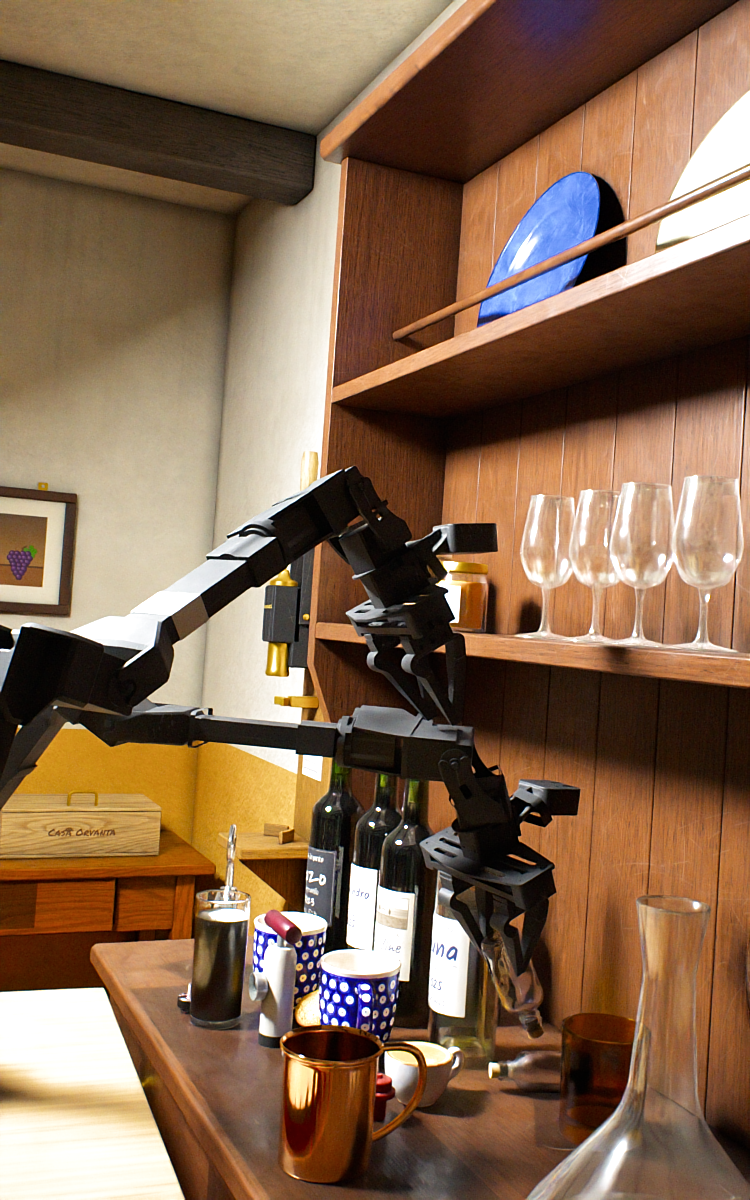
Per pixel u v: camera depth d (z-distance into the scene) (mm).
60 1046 1198
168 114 2403
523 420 1575
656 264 1008
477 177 1753
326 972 1259
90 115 2339
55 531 2892
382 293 1740
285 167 2505
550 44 1352
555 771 1440
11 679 718
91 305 2939
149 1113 1054
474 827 1055
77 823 2612
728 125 1209
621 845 1307
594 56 1374
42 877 2484
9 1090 1083
